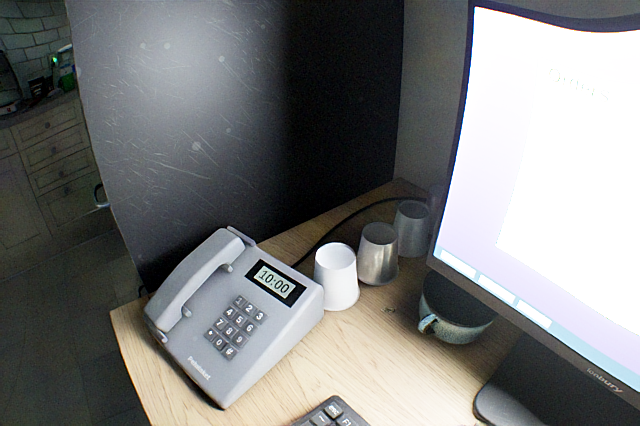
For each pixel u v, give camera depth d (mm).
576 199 230
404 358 415
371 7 565
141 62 381
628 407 287
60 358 1066
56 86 1615
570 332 250
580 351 240
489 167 304
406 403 358
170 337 420
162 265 536
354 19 557
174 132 457
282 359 423
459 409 338
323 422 324
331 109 620
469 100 300
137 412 940
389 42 632
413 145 751
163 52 394
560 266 257
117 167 422
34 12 1338
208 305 446
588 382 307
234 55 460
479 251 340
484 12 249
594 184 210
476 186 323
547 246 267
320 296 443
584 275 232
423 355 416
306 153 630
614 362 215
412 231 557
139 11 344
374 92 669
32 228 1420
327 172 686
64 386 960
